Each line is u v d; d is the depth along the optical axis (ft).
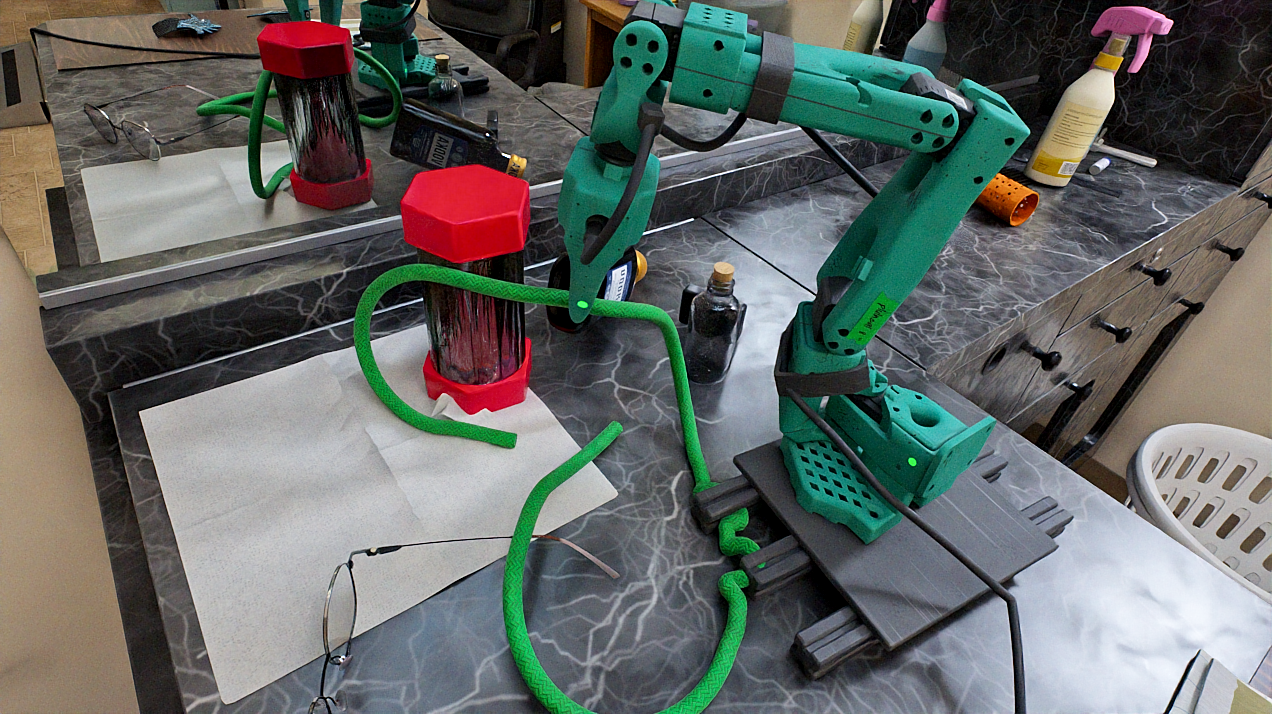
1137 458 4.367
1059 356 2.587
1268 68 3.093
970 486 1.517
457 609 1.274
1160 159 3.491
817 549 1.349
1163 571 1.496
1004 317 2.218
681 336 1.978
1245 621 1.419
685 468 1.592
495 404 1.651
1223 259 4.191
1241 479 4.738
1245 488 4.738
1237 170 3.295
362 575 1.305
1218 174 3.352
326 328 1.856
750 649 1.268
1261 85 3.129
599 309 1.370
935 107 1.001
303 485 1.451
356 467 1.499
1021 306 2.280
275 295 1.733
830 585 1.389
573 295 1.289
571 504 1.479
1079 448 5.337
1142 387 5.225
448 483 1.490
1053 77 3.788
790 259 2.374
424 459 1.530
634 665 1.224
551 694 1.120
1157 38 3.373
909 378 1.929
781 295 2.194
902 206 1.140
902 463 1.312
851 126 1.029
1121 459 5.581
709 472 1.590
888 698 1.222
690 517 1.486
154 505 1.383
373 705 1.132
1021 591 1.422
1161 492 4.901
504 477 1.518
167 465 1.458
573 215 1.139
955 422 1.323
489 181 1.465
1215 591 1.469
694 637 1.275
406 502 1.431
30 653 2.077
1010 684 1.264
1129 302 3.214
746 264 2.320
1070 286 2.416
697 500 1.445
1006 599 1.251
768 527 1.485
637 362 1.870
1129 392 5.113
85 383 1.576
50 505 1.867
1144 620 1.397
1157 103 3.455
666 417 1.716
